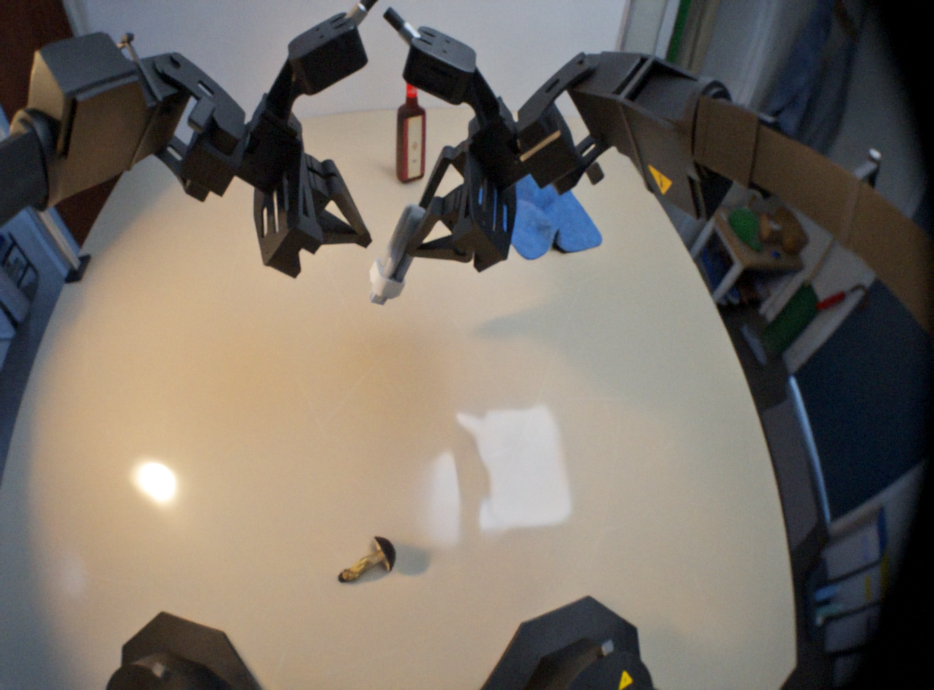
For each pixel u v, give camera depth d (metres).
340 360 0.447
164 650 0.252
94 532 0.322
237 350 0.462
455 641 0.273
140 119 0.148
